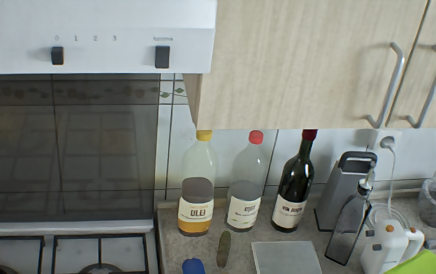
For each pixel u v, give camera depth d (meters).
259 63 0.705
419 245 1.134
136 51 0.495
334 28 0.689
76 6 0.460
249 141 1.110
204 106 0.734
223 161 1.235
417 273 0.966
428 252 1.013
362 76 0.747
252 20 0.662
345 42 0.706
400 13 0.690
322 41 0.699
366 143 1.278
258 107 0.751
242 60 0.697
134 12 0.473
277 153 1.248
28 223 1.178
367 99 0.775
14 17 0.453
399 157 1.331
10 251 1.147
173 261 1.153
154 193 1.263
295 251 1.188
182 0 0.477
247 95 0.734
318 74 0.732
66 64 0.490
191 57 0.509
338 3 0.666
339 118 0.789
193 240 1.209
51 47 0.476
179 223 1.201
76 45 0.479
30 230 1.167
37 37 0.467
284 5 0.656
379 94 0.773
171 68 0.513
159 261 1.246
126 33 0.481
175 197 1.283
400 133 1.219
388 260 1.099
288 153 1.254
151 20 0.479
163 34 0.488
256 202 1.189
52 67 0.489
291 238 1.248
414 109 0.804
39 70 0.489
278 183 1.312
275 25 0.672
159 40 0.491
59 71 0.493
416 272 0.968
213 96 0.726
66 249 1.175
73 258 1.157
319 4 0.663
